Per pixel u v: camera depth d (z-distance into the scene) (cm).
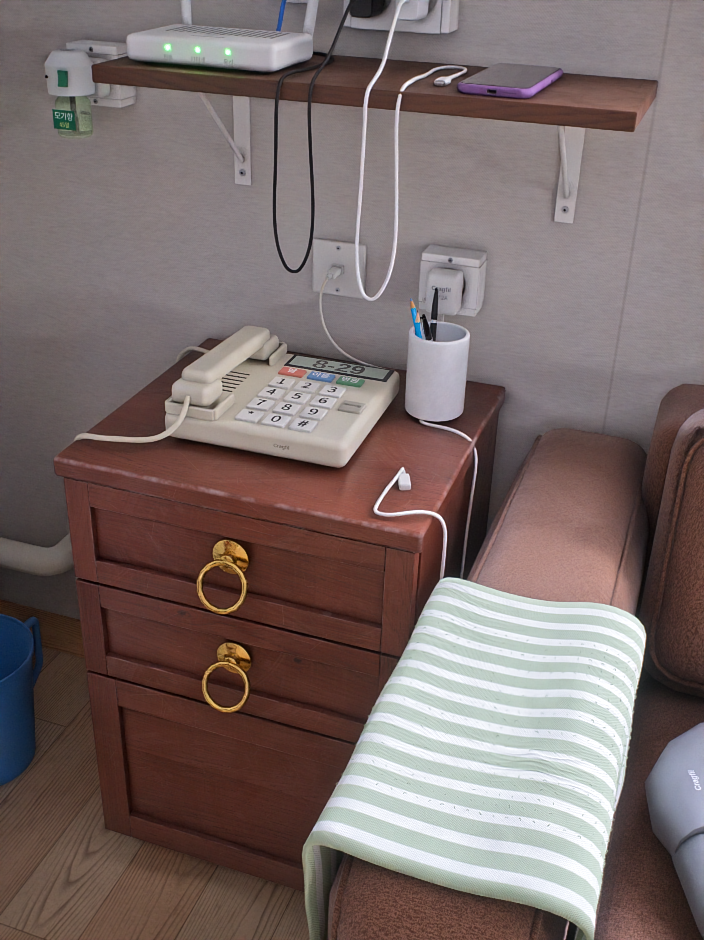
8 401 162.5
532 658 88.1
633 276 121.7
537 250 124.1
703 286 119.5
